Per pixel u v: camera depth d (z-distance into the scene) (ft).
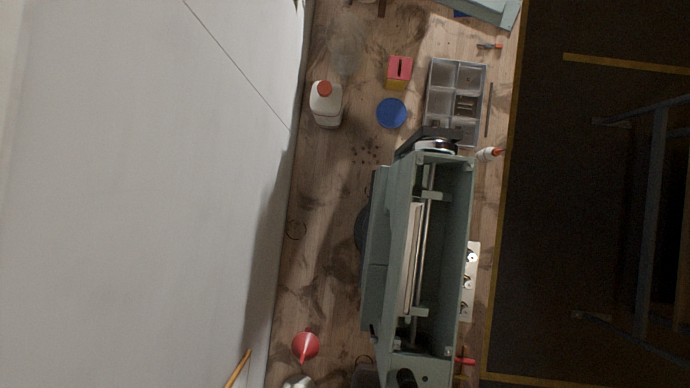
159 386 1.028
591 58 5.862
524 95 5.842
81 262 0.648
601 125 5.826
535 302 5.728
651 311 5.725
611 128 5.824
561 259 5.752
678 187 5.793
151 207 0.861
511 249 5.756
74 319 0.649
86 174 0.633
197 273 1.204
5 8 0.438
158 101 0.832
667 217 5.776
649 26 5.882
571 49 5.868
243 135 1.515
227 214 1.438
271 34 1.756
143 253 0.852
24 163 0.509
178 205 1.001
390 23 3.012
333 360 2.917
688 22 5.885
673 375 5.691
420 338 1.929
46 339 0.590
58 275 0.598
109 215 0.710
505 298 5.730
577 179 5.796
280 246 2.866
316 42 3.006
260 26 1.557
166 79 0.854
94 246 0.677
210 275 1.333
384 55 3.003
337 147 2.976
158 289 0.948
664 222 5.773
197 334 1.277
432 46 3.006
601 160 5.806
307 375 2.912
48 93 0.533
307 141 2.978
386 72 2.818
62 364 0.634
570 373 5.690
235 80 1.330
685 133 5.187
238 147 1.468
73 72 0.575
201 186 1.143
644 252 4.712
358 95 2.991
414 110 2.987
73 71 0.575
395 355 1.480
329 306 2.931
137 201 0.800
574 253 5.755
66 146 0.580
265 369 2.911
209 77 1.097
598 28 5.881
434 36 3.009
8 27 0.445
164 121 0.870
